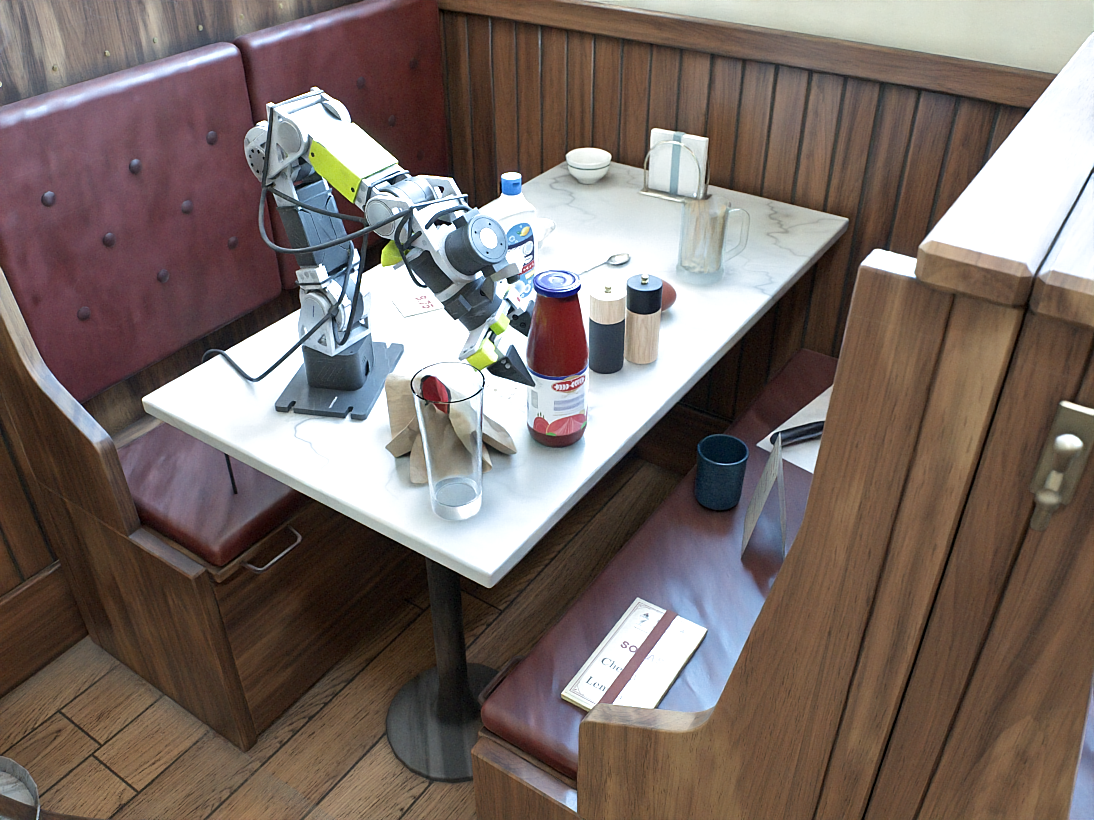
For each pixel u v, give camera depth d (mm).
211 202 1715
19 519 1741
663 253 1670
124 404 1771
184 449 1675
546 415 1185
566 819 1163
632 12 1839
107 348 1632
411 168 2136
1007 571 650
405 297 1543
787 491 1574
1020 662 679
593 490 2314
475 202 2332
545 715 1219
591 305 1312
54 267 1503
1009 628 671
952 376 605
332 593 1784
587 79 1988
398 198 1066
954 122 1621
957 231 574
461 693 1700
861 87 1680
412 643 1930
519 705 1232
